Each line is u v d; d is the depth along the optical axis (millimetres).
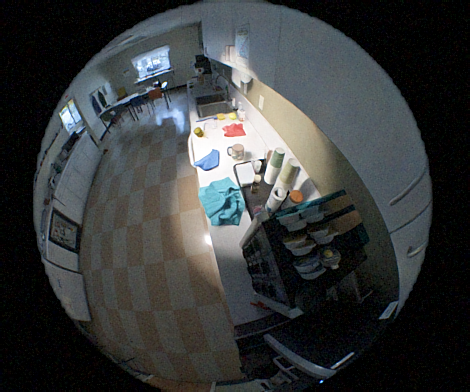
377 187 148
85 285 1161
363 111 128
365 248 406
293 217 329
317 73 174
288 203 729
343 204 331
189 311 1233
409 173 78
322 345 190
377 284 309
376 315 146
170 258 1527
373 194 158
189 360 891
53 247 737
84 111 1888
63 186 1211
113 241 1586
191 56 3464
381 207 144
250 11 161
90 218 1748
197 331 1116
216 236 762
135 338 941
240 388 531
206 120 1339
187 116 3086
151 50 2578
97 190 2046
